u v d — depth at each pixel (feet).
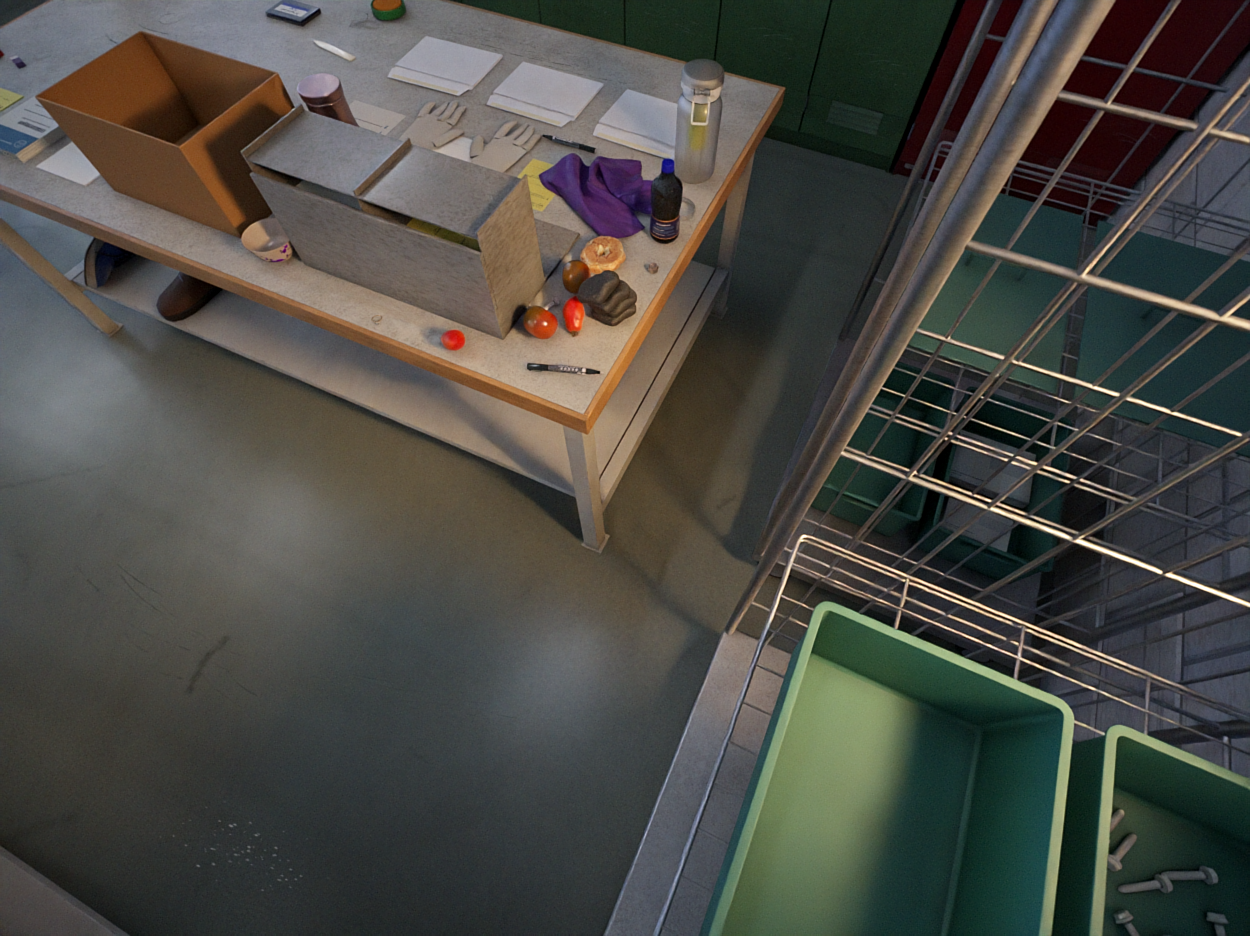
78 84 3.898
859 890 2.158
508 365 3.591
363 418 6.339
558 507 5.866
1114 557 2.109
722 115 4.781
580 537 5.720
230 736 4.882
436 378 5.738
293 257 4.005
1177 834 2.246
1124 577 4.568
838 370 5.995
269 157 3.336
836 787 2.312
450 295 3.524
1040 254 3.668
